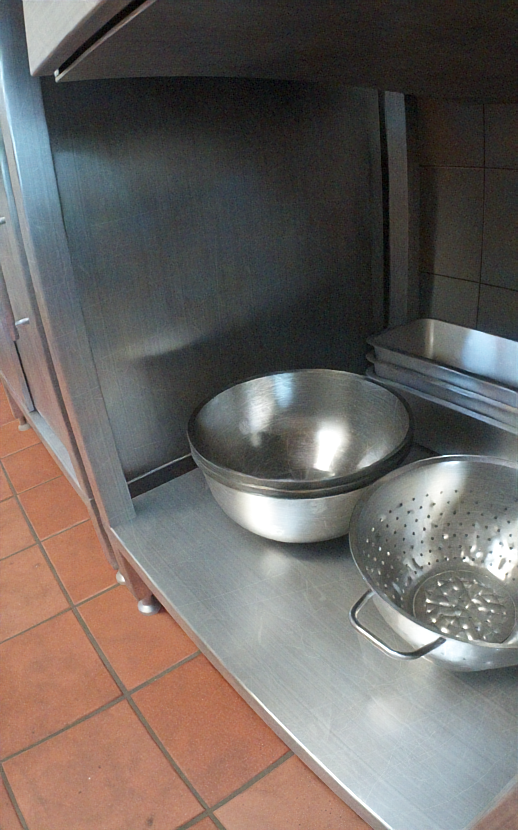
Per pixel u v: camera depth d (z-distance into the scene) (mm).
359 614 465
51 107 464
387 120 714
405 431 536
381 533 466
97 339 609
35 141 403
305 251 770
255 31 247
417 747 331
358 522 418
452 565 480
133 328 635
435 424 673
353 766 325
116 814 442
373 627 448
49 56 249
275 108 638
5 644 673
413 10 205
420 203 813
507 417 566
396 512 479
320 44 285
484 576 461
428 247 839
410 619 316
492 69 340
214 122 592
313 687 397
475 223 742
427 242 836
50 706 577
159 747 526
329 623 460
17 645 672
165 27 220
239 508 504
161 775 490
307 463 666
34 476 1107
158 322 655
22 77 368
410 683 387
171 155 576
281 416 684
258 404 670
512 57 288
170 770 496
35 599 761
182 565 551
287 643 443
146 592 697
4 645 671
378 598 357
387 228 896
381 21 229
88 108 489
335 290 843
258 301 748
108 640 683
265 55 312
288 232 736
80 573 815
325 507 469
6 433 1315
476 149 681
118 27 209
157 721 559
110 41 229
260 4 198
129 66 297
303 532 494
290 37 265
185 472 772
